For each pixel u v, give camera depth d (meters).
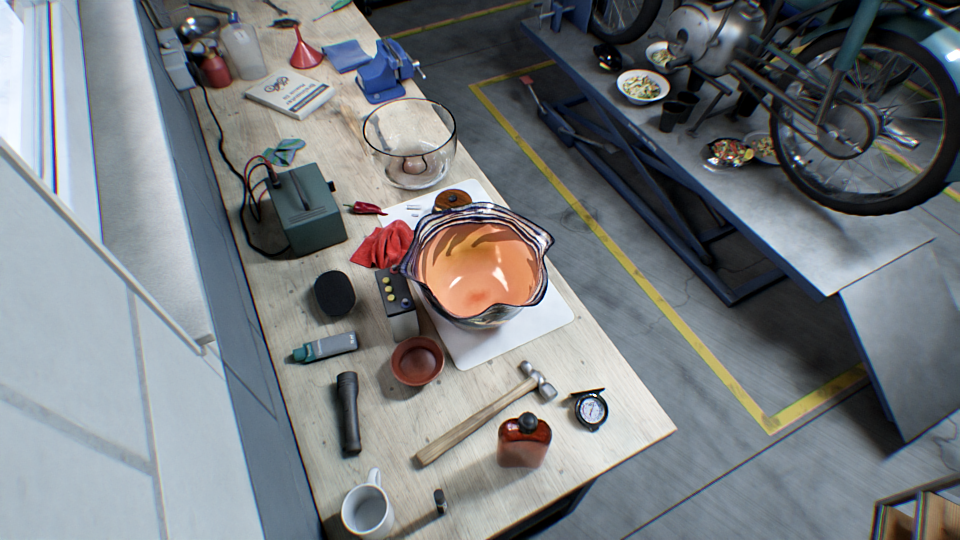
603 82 2.500
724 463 1.858
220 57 1.697
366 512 0.932
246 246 1.316
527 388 1.058
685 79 2.511
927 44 1.425
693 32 2.032
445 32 3.638
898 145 1.782
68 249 0.414
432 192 1.423
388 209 1.386
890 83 3.027
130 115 0.885
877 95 1.754
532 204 2.633
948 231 2.508
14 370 0.289
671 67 2.062
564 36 2.753
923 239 1.897
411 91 1.710
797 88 1.863
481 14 3.785
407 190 1.429
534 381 1.066
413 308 1.058
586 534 1.723
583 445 1.009
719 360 2.103
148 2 1.449
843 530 1.725
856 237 1.905
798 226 1.939
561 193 2.678
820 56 1.722
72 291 0.392
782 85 1.880
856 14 1.480
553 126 2.943
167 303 0.654
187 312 0.645
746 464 1.856
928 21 1.444
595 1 2.742
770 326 2.196
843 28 1.639
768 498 1.787
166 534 0.383
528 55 3.456
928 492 1.556
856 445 1.894
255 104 1.673
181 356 0.574
